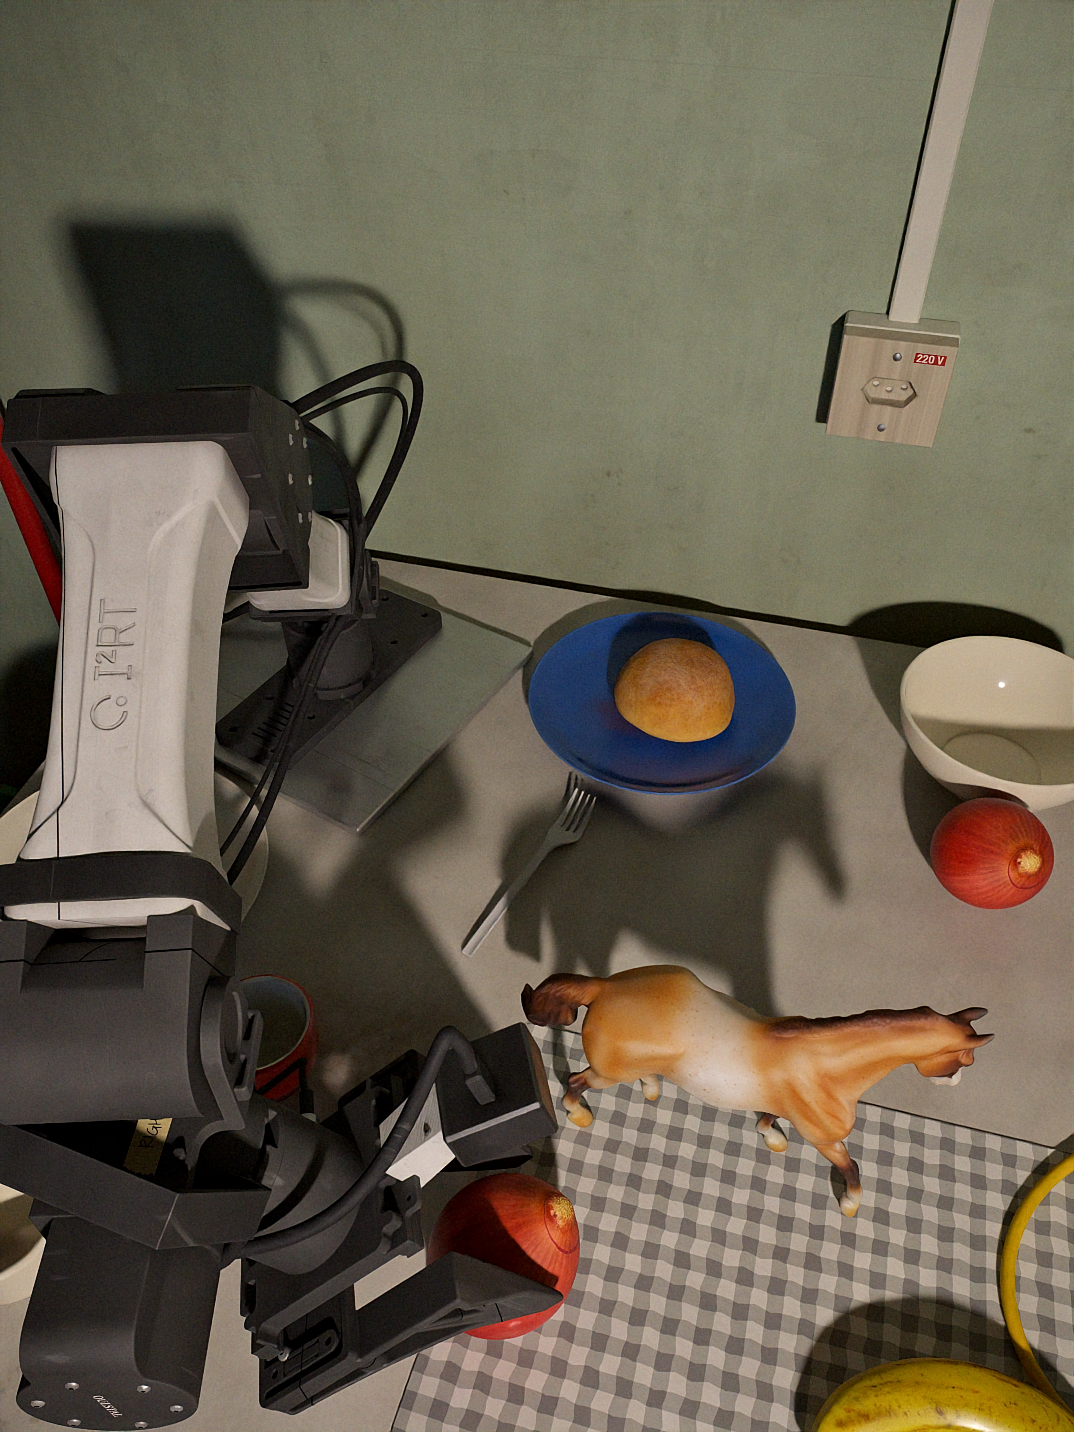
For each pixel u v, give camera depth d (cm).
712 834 76.7
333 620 73.9
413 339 87.1
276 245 84.8
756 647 87.8
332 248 83.7
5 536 115.2
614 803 78.8
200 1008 37.1
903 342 73.3
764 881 73.8
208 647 42.9
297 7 72.8
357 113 76.4
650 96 70.8
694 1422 51.5
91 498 41.2
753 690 85.6
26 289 93.6
